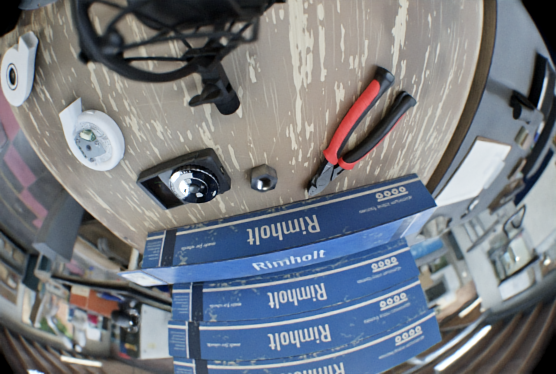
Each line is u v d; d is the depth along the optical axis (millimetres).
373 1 93
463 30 88
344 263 332
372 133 197
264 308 298
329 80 156
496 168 291
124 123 153
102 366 2671
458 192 342
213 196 221
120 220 271
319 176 235
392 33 116
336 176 238
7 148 479
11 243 1437
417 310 242
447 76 142
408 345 206
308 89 162
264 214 287
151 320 1037
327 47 131
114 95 128
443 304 4210
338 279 314
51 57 63
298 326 271
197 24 61
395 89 163
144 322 951
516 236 1313
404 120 195
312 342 249
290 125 190
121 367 3197
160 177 196
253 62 137
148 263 265
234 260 250
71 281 790
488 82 125
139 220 278
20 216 1124
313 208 277
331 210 269
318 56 137
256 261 262
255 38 60
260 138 198
